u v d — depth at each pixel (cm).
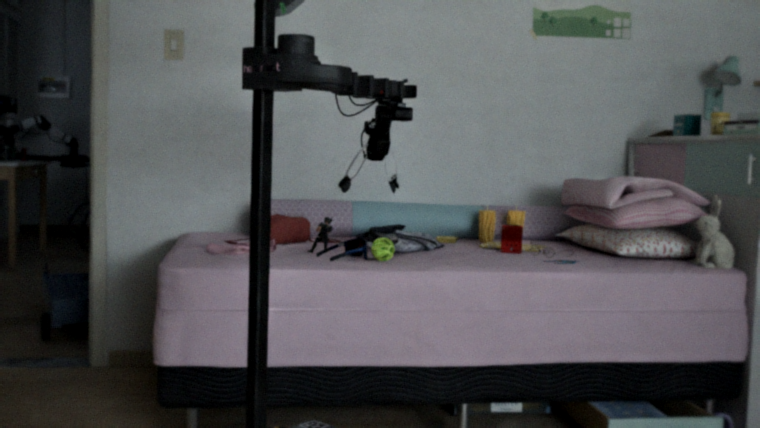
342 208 326.0
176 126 330.9
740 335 266.3
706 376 267.1
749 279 270.3
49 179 801.5
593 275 257.9
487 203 353.3
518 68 350.8
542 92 353.2
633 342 261.5
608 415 274.2
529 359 256.9
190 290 238.6
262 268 193.9
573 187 315.7
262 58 187.1
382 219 327.7
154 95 328.7
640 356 262.6
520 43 350.1
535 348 256.6
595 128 358.1
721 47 364.2
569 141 356.8
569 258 283.8
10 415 271.4
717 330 265.6
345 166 342.7
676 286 262.2
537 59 351.8
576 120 356.5
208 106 332.2
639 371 263.4
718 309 264.9
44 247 678.7
